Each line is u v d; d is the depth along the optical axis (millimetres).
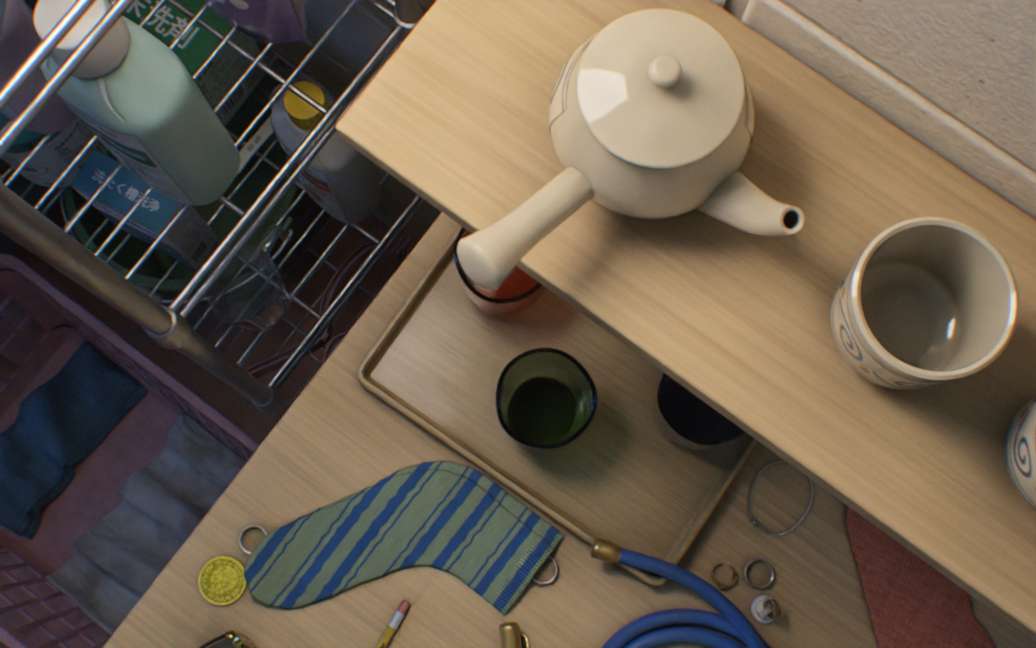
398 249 1649
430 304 1051
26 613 1557
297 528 1015
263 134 1249
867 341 542
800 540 1017
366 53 1149
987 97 563
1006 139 582
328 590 1005
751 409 605
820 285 617
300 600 1004
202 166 823
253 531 1020
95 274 712
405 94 637
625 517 1016
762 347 611
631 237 622
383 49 909
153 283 1425
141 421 1778
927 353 601
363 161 1125
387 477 1026
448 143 632
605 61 556
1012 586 588
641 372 1039
